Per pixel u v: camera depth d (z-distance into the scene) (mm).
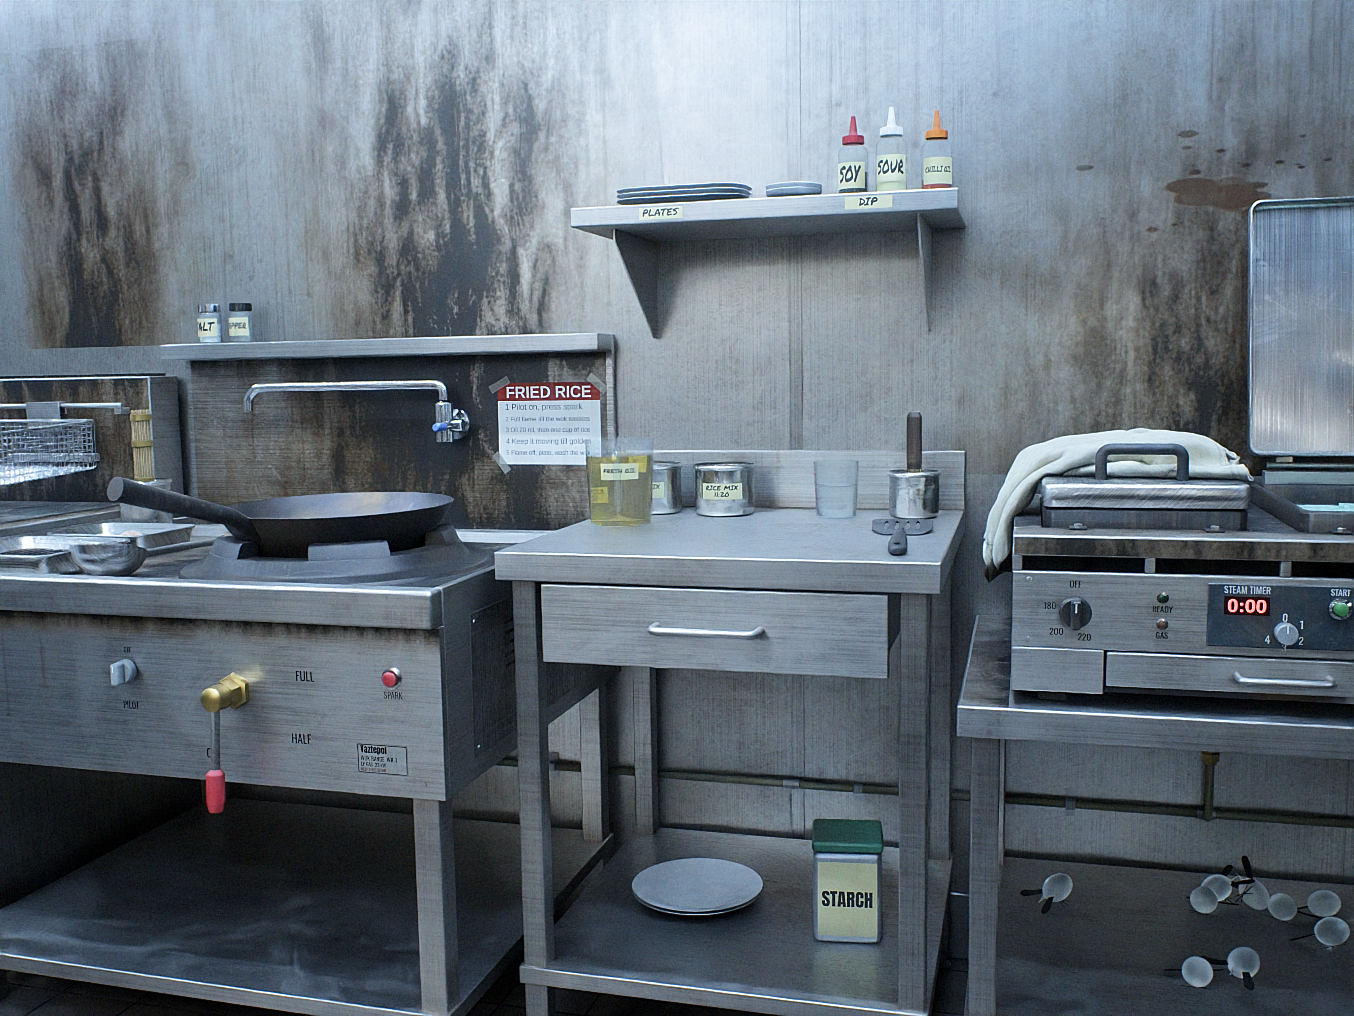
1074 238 2027
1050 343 2054
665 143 2194
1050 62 2008
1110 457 1660
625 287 2242
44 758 1792
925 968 1628
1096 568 1631
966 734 1557
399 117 2323
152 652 1721
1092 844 2123
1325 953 1769
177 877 2151
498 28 2254
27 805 2129
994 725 1546
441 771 1617
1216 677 1481
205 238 2466
